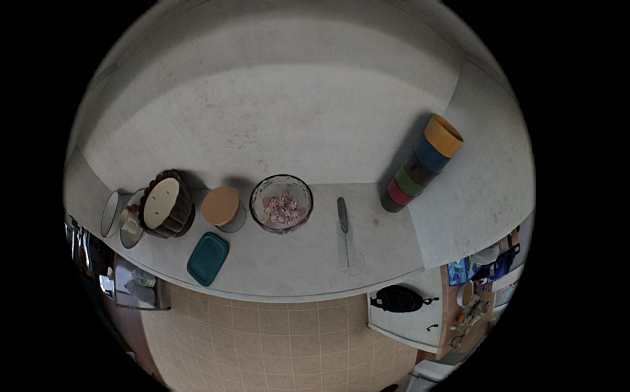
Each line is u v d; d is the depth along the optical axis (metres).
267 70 0.178
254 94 0.212
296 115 0.256
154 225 0.256
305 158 0.356
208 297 0.884
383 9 0.065
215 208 0.316
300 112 0.251
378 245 0.348
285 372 0.538
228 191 0.342
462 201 0.191
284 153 0.338
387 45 0.125
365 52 0.146
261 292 0.287
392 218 0.389
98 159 0.171
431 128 0.181
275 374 0.516
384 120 0.260
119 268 0.718
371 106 0.235
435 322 0.229
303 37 0.133
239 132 0.277
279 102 0.231
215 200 0.328
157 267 0.277
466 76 0.086
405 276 0.293
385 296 0.524
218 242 0.341
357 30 0.114
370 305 0.803
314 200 0.421
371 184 0.454
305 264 0.327
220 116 0.237
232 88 0.195
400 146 0.320
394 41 0.114
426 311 0.310
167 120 0.209
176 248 0.323
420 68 0.141
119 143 0.190
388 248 0.341
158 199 0.298
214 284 0.286
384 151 0.338
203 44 0.112
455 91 0.143
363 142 0.315
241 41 0.127
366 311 0.856
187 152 0.298
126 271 0.751
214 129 0.260
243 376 0.452
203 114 0.225
